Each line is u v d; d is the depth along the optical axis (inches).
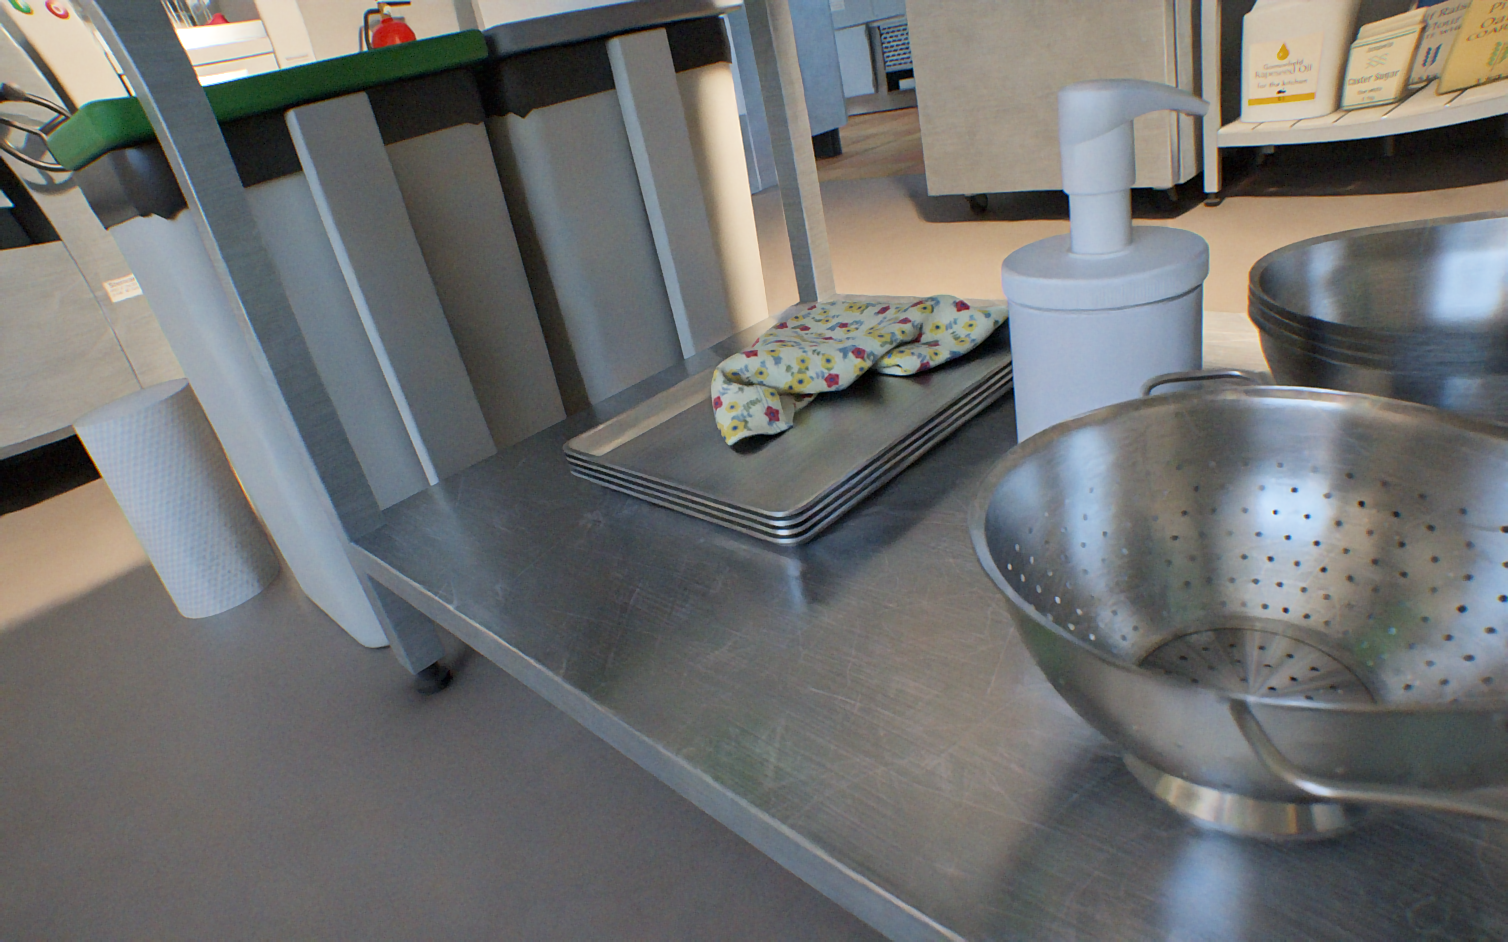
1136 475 17.67
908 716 17.66
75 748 37.12
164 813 31.78
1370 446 15.53
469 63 35.86
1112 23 69.75
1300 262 23.84
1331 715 9.77
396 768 31.61
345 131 31.93
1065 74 74.70
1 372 64.55
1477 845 12.77
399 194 33.87
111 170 29.23
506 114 38.34
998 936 13.02
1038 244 22.58
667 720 19.11
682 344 46.60
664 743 18.48
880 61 218.80
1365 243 23.78
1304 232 65.29
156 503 43.02
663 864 25.25
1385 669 14.65
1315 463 16.39
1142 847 13.80
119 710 39.20
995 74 79.34
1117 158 19.18
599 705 20.12
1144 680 11.03
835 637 20.45
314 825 29.66
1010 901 13.51
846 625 20.77
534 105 38.29
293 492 35.17
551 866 26.03
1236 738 10.65
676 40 42.80
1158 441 17.49
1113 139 18.98
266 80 29.69
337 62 31.28
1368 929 11.90
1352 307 24.12
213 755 34.53
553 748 30.81
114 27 23.84
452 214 36.83
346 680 37.61
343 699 36.34
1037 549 16.80
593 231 41.96
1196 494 17.60
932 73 83.85
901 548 23.29
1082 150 19.32
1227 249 65.17
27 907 29.27
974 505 15.23
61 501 72.25
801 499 25.04
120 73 71.05
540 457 35.06
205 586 45.40
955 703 17.71
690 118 44.62
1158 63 68.68
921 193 111.31
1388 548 15.38
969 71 81.02
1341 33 67.20
